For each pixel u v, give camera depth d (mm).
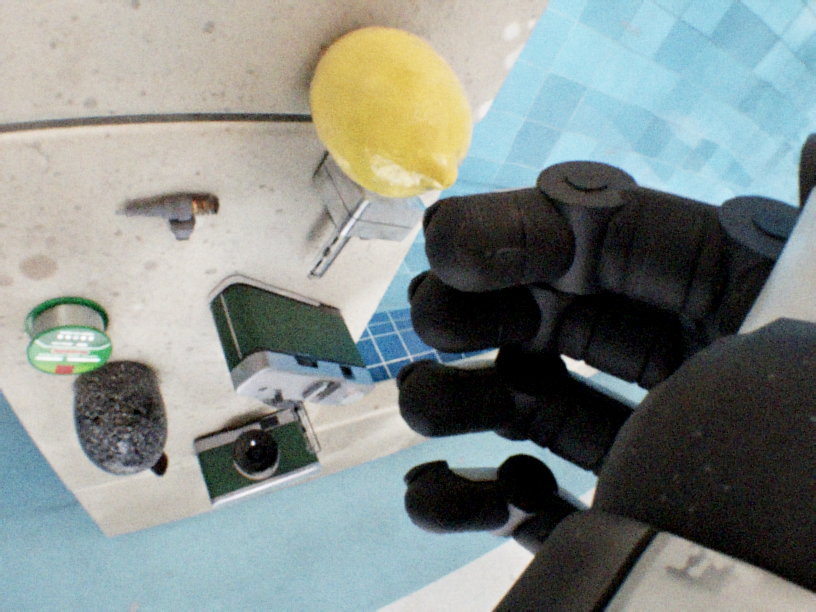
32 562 569
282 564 728
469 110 166
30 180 172
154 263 248
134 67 159
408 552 816
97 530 643
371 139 157
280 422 483
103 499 497
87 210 200
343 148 166
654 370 97
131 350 300
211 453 451
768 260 65
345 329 361
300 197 260
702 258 74
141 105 173
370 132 156
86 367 258
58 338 227
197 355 341
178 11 150
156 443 292
